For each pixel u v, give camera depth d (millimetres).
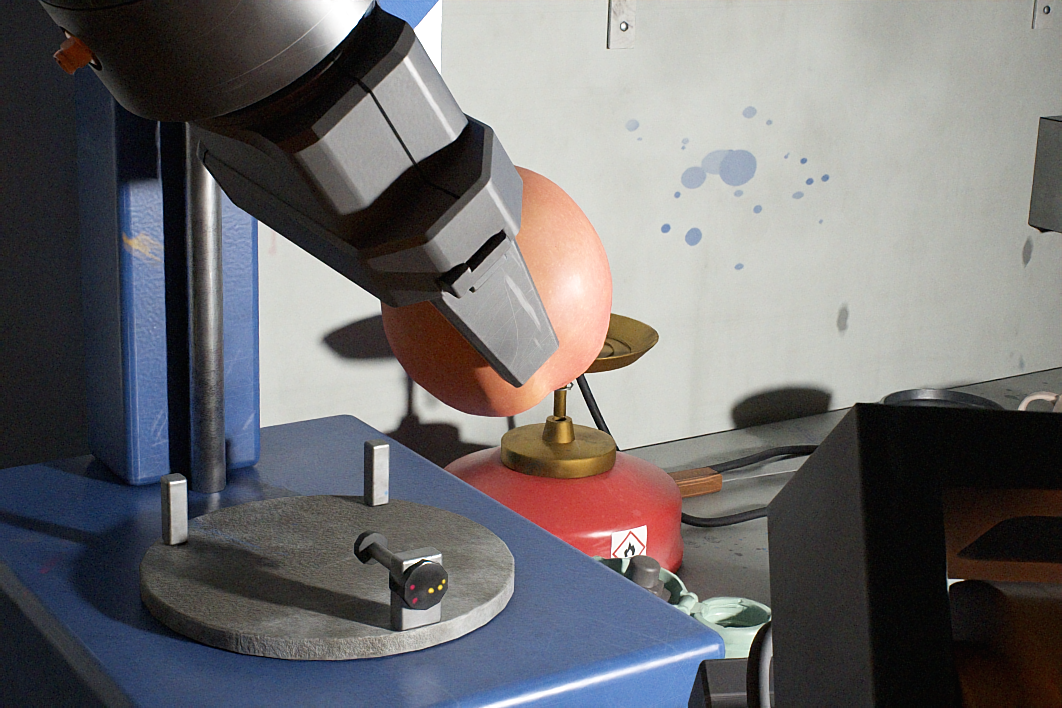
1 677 1006
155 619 935
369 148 501
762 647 491
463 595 947
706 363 1586
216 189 1063
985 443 177
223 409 1105
